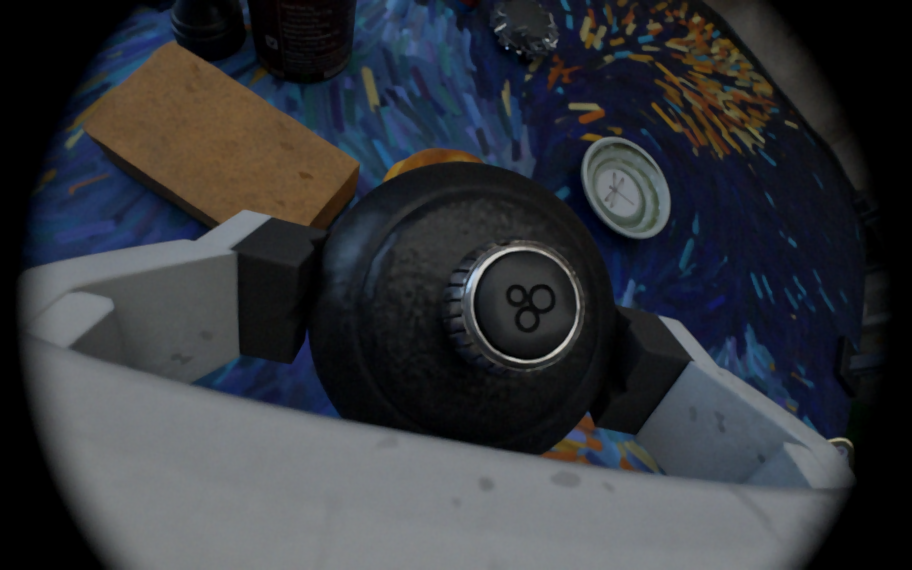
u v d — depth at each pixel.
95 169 0.219
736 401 0.052
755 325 0.375
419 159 0.243
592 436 0.290
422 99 0.303
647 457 0.302
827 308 0.431
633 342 0.061
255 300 0.053
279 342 0.057
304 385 0.236
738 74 0.472
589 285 0.056
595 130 0.355
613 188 0.335
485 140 0.314
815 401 0.389
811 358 0.400
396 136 0.289
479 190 0.056
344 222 0.056
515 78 0.338
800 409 0.377
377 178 0.278
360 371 0.051
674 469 0.060
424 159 0.243
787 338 0.390
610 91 0.374
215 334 0.051
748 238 0.398
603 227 0.334
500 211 0.054
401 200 0.054
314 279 0.055
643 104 0.386
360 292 0.051
